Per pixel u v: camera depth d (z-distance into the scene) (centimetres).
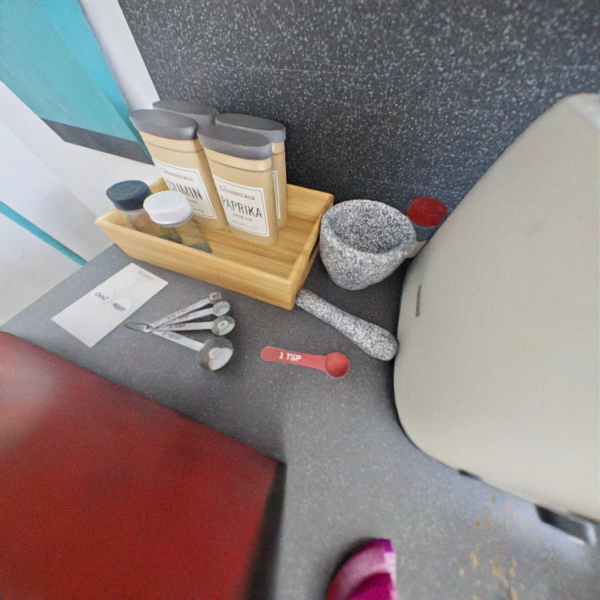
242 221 27.4
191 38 23.1
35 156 53.5
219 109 28.0
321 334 23.6
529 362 8.5
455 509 16.0
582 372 6.9
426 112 21.2
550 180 10.4
